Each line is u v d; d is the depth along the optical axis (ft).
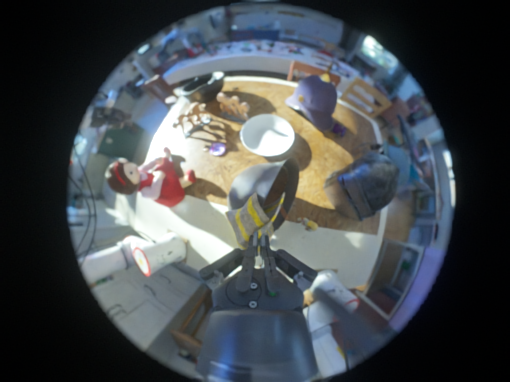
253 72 4.553
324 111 1.125
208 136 1.523
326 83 0.794
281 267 0.387
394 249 3.400
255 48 1.829
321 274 1.228
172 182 1.229
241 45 1.926
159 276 2.421
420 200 2.852
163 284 2.200
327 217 1.389
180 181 1.301
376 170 0.640
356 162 0.858
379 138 1.505
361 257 1.309
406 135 1.695
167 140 1.551
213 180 1.457
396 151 0.755
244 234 0.639
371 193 0.726
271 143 1.459
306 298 3.427
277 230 1.391
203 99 1.335
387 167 0.568
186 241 1.360
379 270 3.343
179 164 1.494
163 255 0.924
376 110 1.433
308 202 1.411
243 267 0.304
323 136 1.495
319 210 1.399
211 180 1.458
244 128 1.385
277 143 1.455
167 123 1.602
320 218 1.390
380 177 0.624
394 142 3.626
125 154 3.521
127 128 3.155
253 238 0.496
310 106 1.151
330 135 1.496
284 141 1.429
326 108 1.074
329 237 1.365
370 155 0.731
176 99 2.751
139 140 4.294
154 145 1.561
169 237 1.215
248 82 1.644
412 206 3.568
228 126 1.531
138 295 1.139
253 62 2.056
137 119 4.636
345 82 1.781
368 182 0.719
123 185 0.584
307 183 1.433
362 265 1.291
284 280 0.272
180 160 1.500
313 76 0.826
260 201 0.649
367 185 0.735
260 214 0.614
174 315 1.346
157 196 1.026
